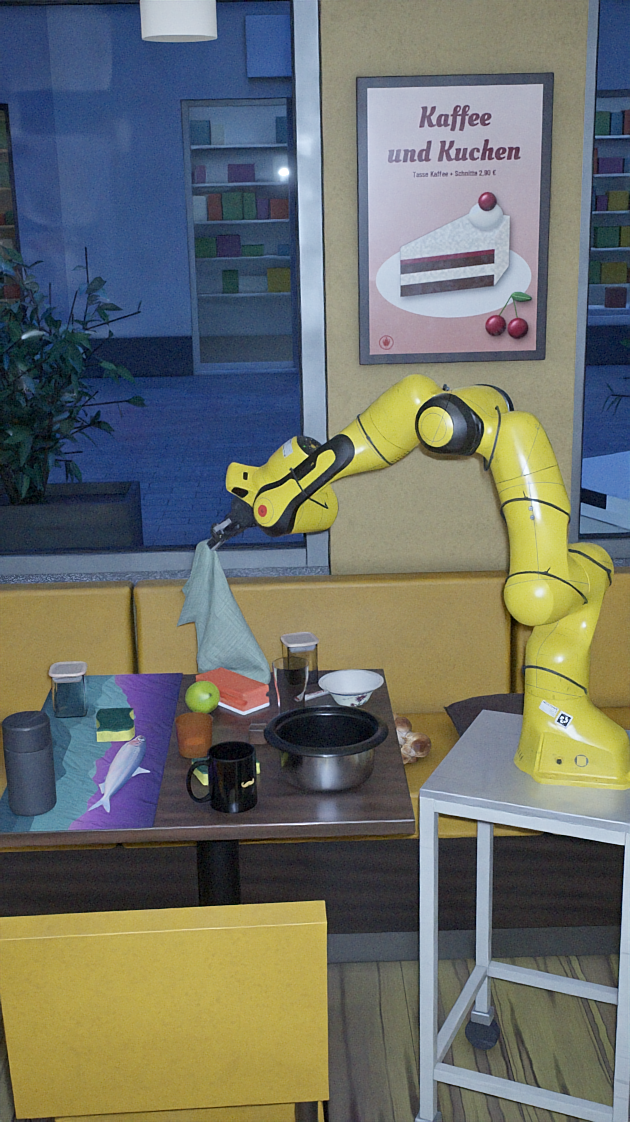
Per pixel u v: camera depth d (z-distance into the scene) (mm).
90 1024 1715
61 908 2982
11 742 2162
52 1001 1698
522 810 2187
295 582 3272
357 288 3151
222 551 3496
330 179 3079
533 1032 2823
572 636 2254
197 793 2279
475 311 3152
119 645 3283
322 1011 1734
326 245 3121
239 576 3434
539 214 3093
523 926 3024
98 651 3287
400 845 2958
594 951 3092
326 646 3295
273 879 2974
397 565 3349
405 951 3080
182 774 2353
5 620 3267
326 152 3062
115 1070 1748
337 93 3027
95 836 2164
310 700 2673
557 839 2963
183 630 3283
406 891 2991
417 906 3002
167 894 2978
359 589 3269
